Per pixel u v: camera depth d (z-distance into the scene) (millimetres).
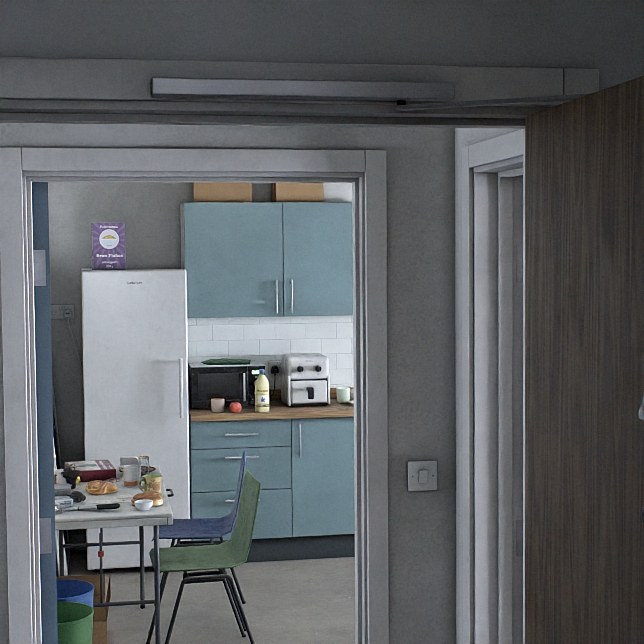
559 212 1763
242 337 7647
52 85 1761
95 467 5940
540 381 1854
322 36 1843
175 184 7529
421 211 3377
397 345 3385
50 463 3361
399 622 3430
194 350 7597
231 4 1816
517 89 1887
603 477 1621
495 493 3271
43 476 3357
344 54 1851
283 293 7372
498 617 3288
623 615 1564
